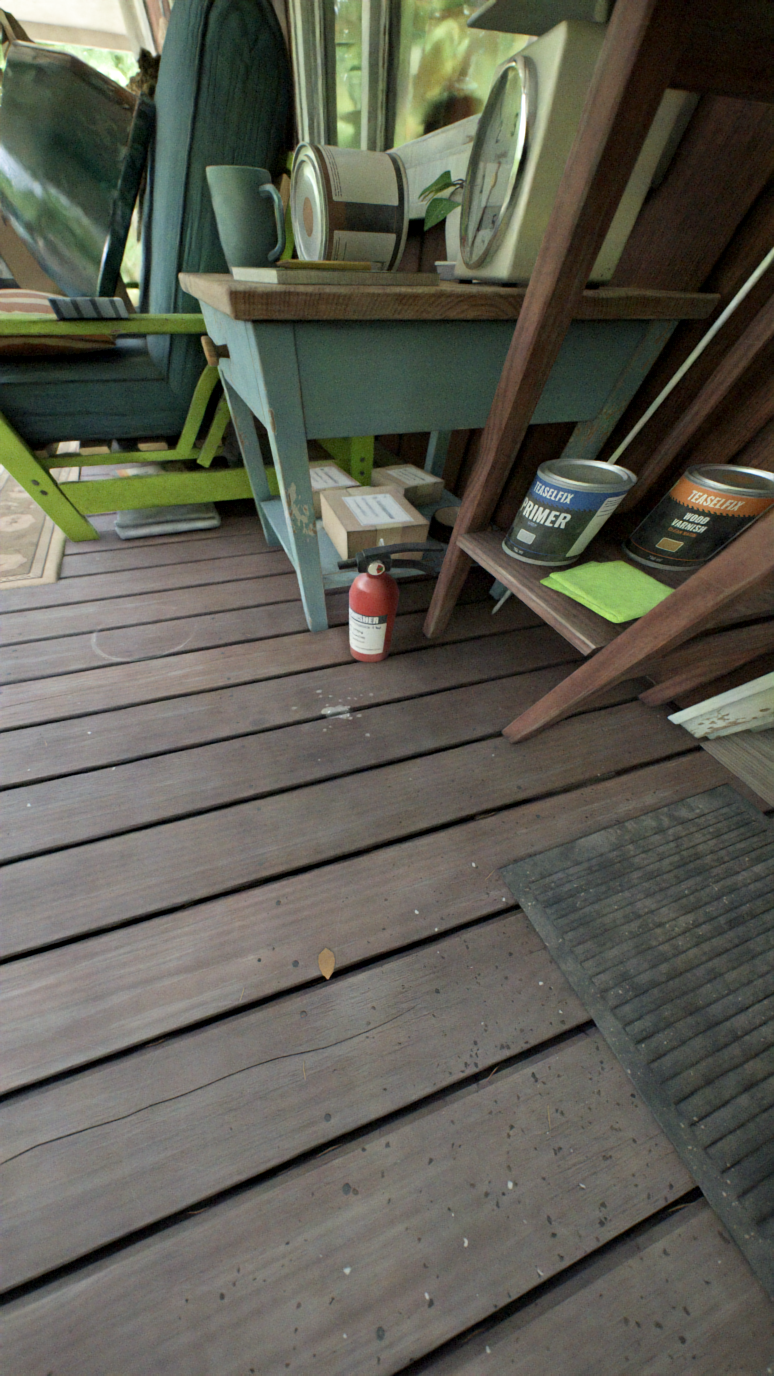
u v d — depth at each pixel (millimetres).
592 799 546
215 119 533
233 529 1076
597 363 440
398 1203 307
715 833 512
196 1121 334
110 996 390
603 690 417
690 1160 322
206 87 513
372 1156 323
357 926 435
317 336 346
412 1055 365
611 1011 386
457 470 993
